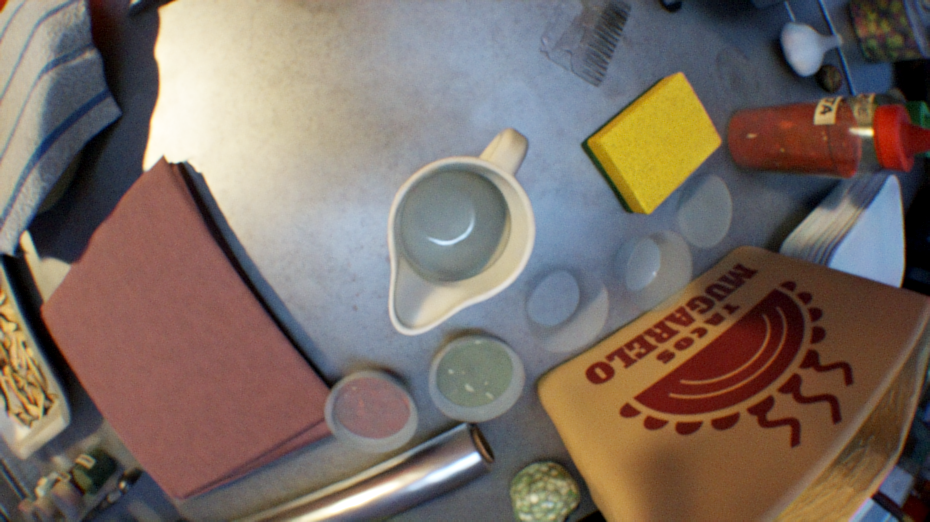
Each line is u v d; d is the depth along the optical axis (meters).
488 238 0.245
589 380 0.258
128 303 0.223
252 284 0.249
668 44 0.256
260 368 0.247
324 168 0.243
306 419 0.259
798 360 0.160
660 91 0.232
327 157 0.242
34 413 0.231
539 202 0.266
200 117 0.222
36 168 0.144
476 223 0.255
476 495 0.310
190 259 0.226
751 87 0.272
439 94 0.244
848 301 0.163
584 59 0.249
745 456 0.136
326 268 0.256
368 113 0.240
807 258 0.250
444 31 0.235
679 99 0.235
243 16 0.212
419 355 0.276
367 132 0.242
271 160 0.237
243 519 0.269
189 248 0.225
